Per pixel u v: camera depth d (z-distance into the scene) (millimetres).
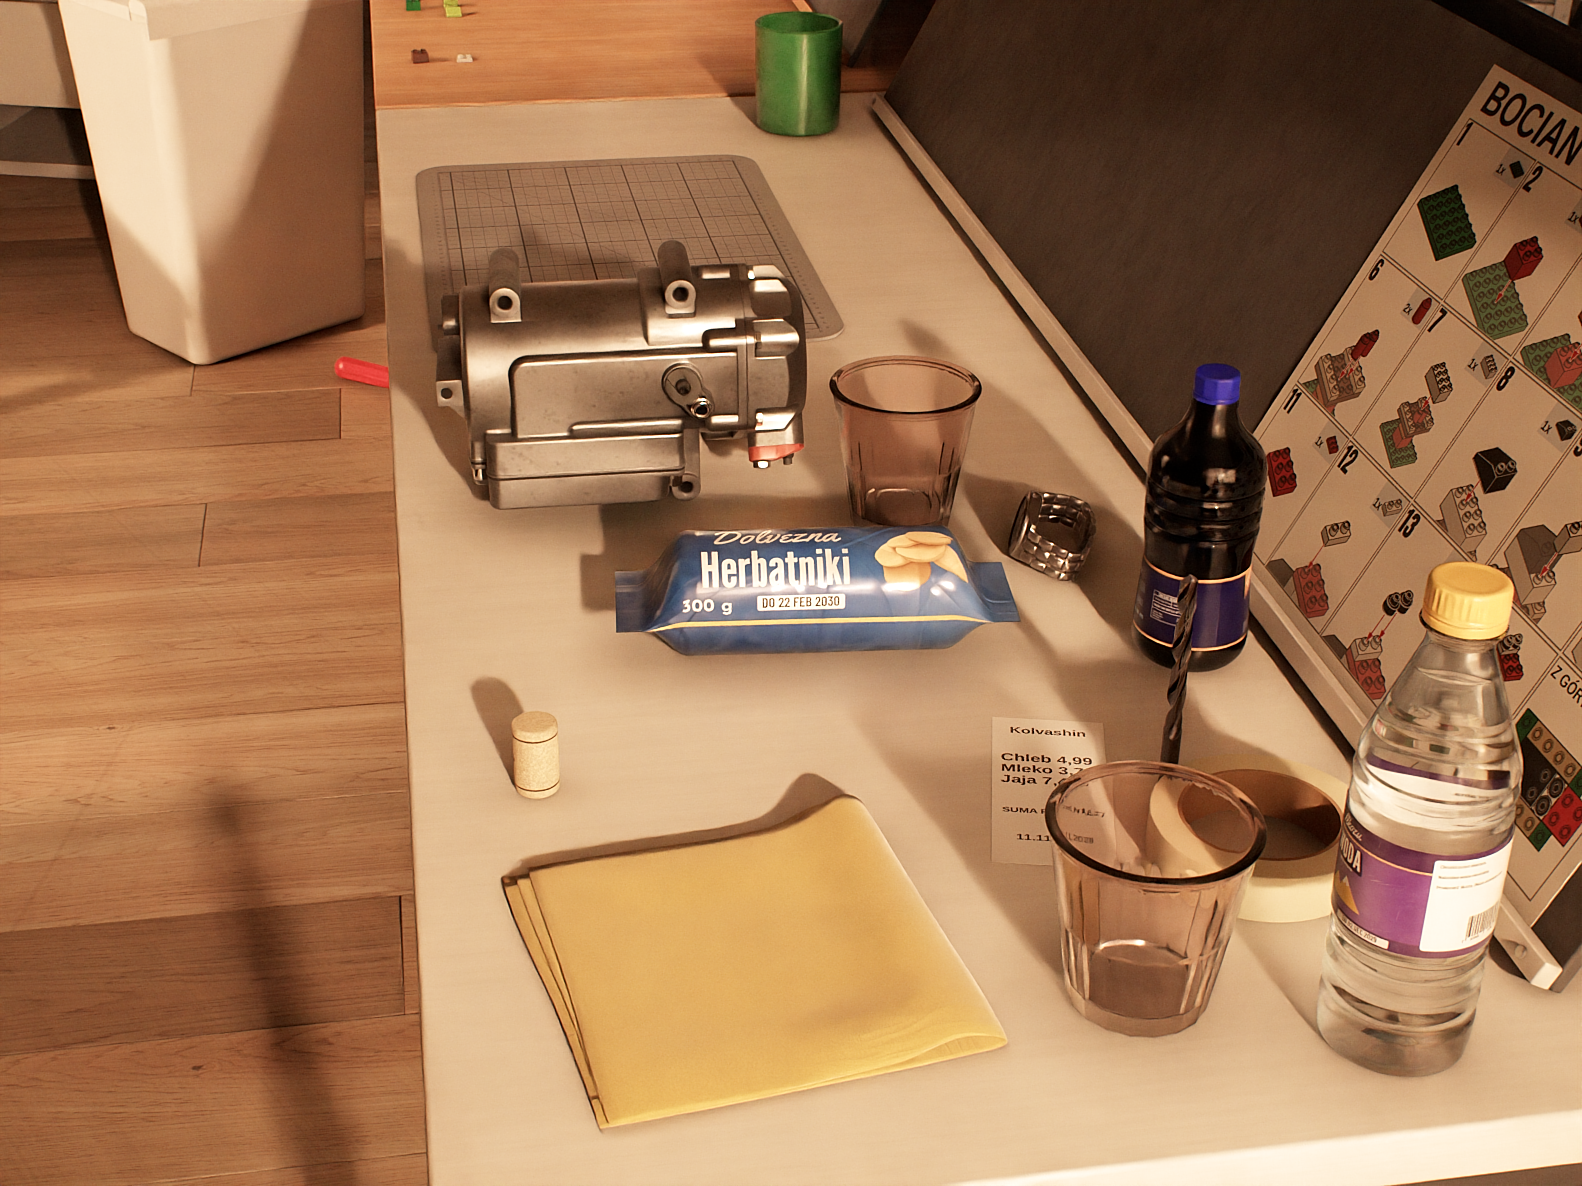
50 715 2539
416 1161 1903
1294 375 1296
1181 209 1497
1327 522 1212
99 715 2541
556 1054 907
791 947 962
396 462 1411
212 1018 2068
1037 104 1781
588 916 977
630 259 1743
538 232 1797
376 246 3961
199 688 2597
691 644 1171
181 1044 2035
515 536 1320
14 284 3768
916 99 2036
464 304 1290
